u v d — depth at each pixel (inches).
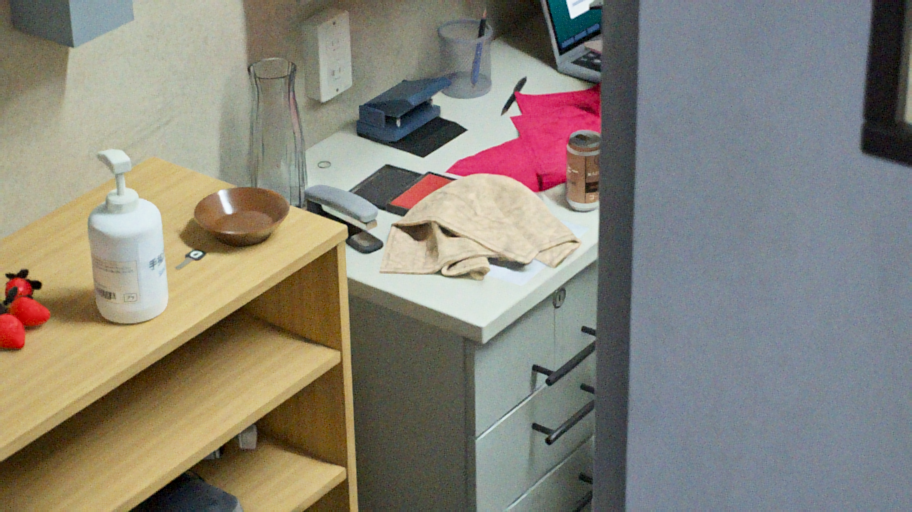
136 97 110.65
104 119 109.14
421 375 111.53
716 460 40.91
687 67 37.50
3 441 90.24
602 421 49.64
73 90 106.68
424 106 126.09
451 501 114.20
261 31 117.48
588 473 122.92
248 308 112.35
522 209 113.77
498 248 111.45
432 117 125.75
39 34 101.04
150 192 109.33
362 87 126.71
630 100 45.25
